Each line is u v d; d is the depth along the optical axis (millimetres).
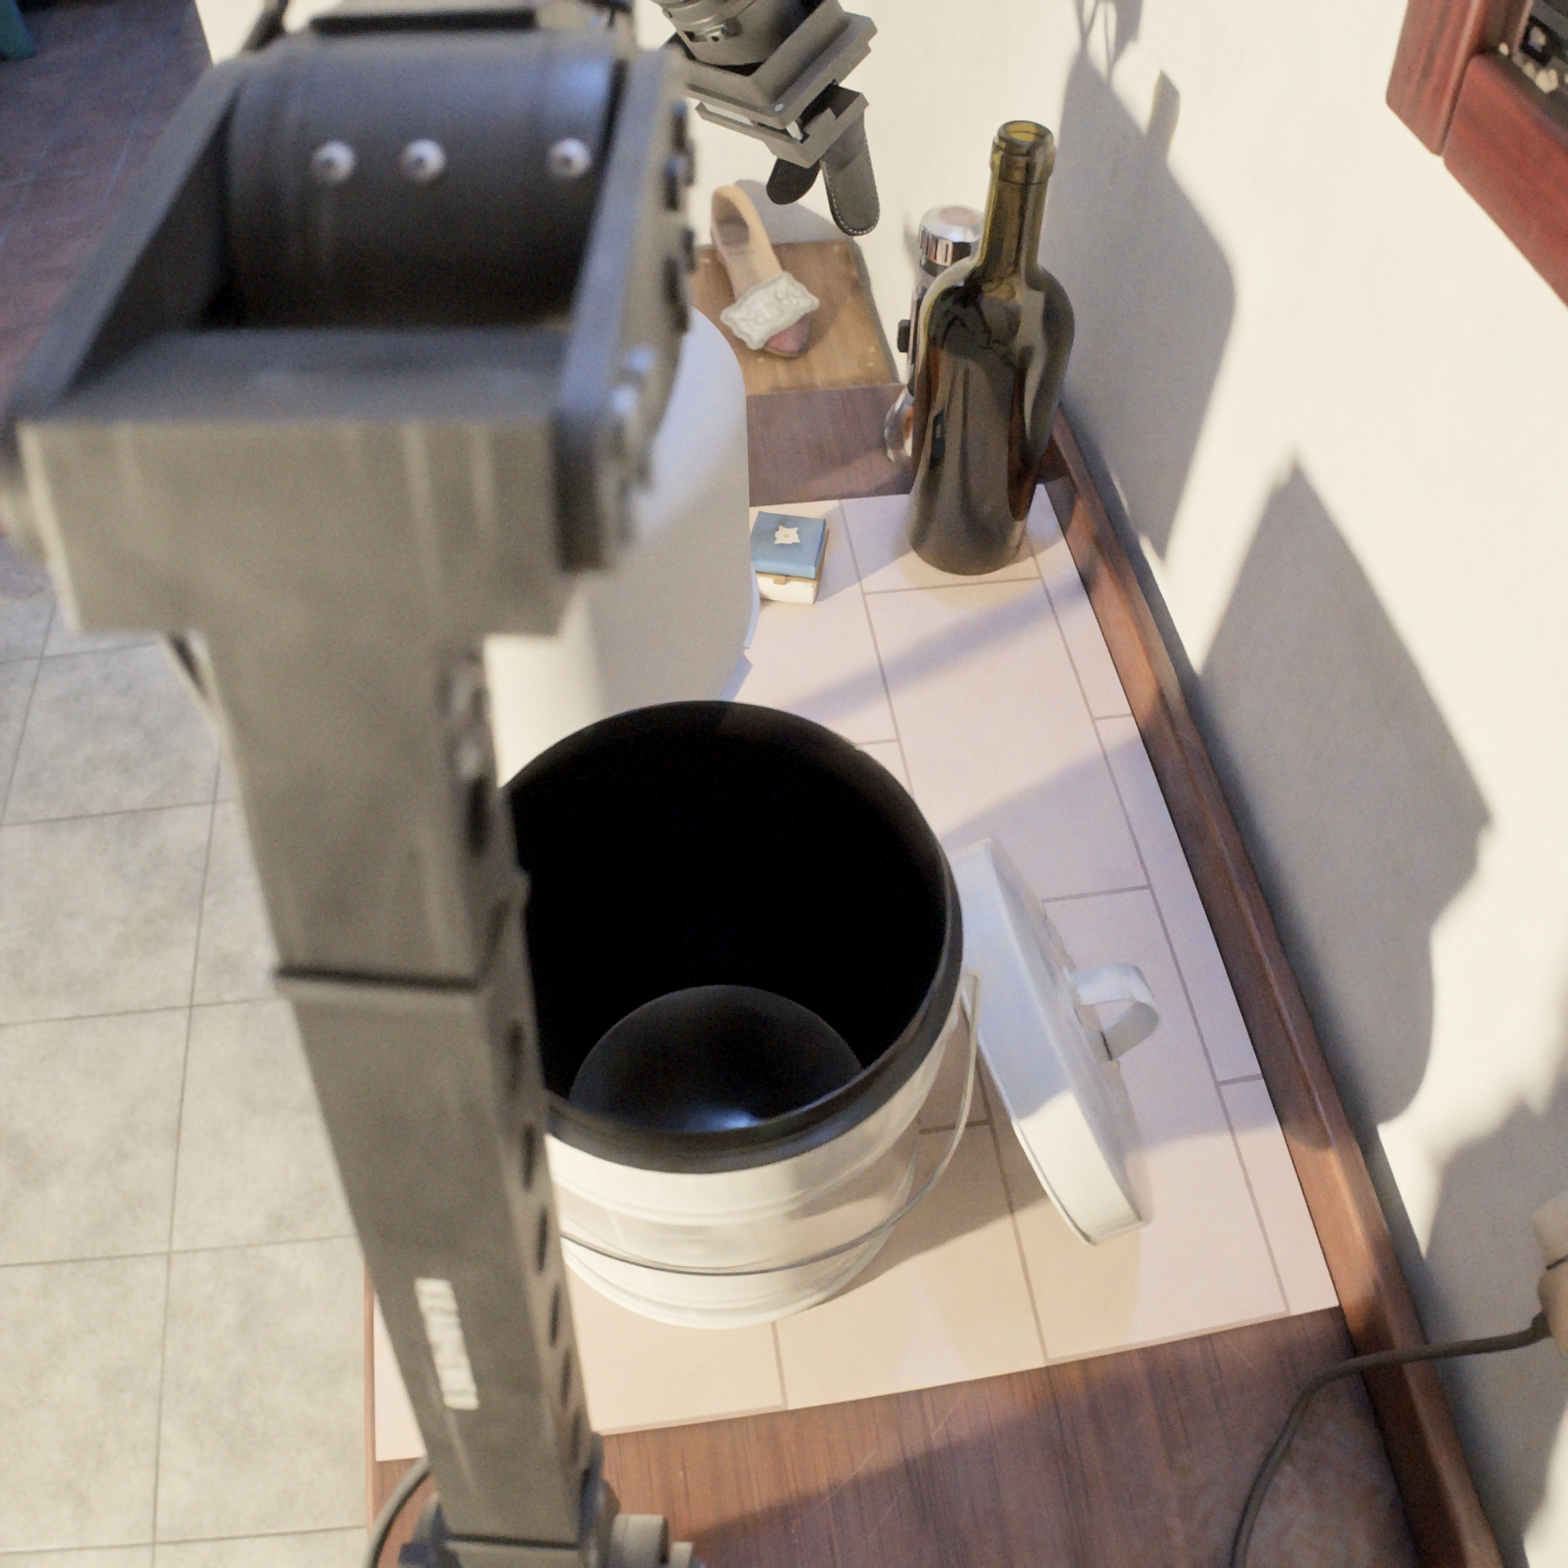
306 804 186
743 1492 529
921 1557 515
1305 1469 536
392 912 196
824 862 544
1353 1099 609
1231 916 668
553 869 517
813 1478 533
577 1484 309
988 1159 617
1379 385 520
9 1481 1181
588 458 162
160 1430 1223
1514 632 453
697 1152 402
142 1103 1430
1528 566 440
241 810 186
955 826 729
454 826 190
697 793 528
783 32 584
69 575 166
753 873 574
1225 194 629
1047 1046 474
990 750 760
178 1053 1469
